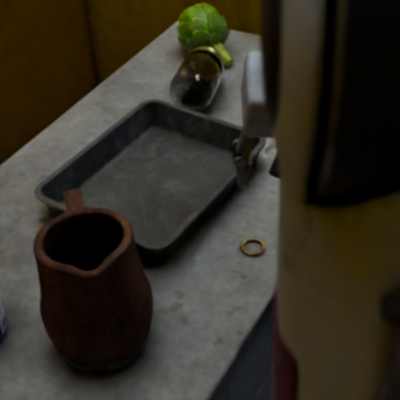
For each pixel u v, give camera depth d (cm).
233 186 102.4
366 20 13.6
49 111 258.3
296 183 18.1
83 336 72.9
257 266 91.5
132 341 76.1
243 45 139.0
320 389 20.7
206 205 93.9
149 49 139.6
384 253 17.0
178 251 94.3
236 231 96.9
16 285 90.9
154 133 115.8
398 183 16.6
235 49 137.8
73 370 80.0
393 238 16.6
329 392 20.4
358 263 17.7
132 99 125.1
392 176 16.1
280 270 21.2
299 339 20.7
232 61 131.9
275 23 15.6
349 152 15.3
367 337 18.4
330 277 18.7
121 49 263.2
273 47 16.1
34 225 99.9
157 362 80.3
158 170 107.9
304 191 18.2
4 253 95.7
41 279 72.0
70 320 72.0
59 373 79.8
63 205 95.3
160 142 113.7
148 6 243.9
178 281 90.0
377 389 18.9
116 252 69.4
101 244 79.3
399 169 16.2
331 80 14.4
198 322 84.6
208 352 81.1
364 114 14.5
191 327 84.1
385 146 15.1
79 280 67.8
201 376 78.6
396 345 17.1
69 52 258.6
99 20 260.0
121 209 101.1
